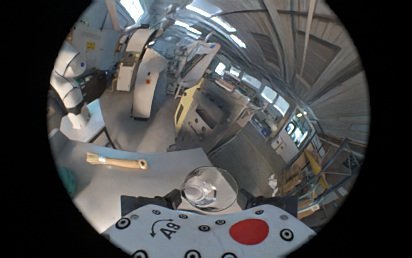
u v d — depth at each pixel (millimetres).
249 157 1761
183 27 3399
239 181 1059
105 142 291
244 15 783
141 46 765
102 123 128
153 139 1027
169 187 106
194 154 219
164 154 170
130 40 410
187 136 687
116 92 982
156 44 4604
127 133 760
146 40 720
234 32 2500
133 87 1575
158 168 131
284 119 3818
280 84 4972
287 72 2211
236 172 1232
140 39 595
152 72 792
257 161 1744
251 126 3742
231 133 792
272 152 2631
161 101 1861
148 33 622
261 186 993
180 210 59
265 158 2021
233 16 1107
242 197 54
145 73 738
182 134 683
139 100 900
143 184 72
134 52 755
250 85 8706
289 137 2677
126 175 56
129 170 73
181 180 136
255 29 1355
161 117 1473
